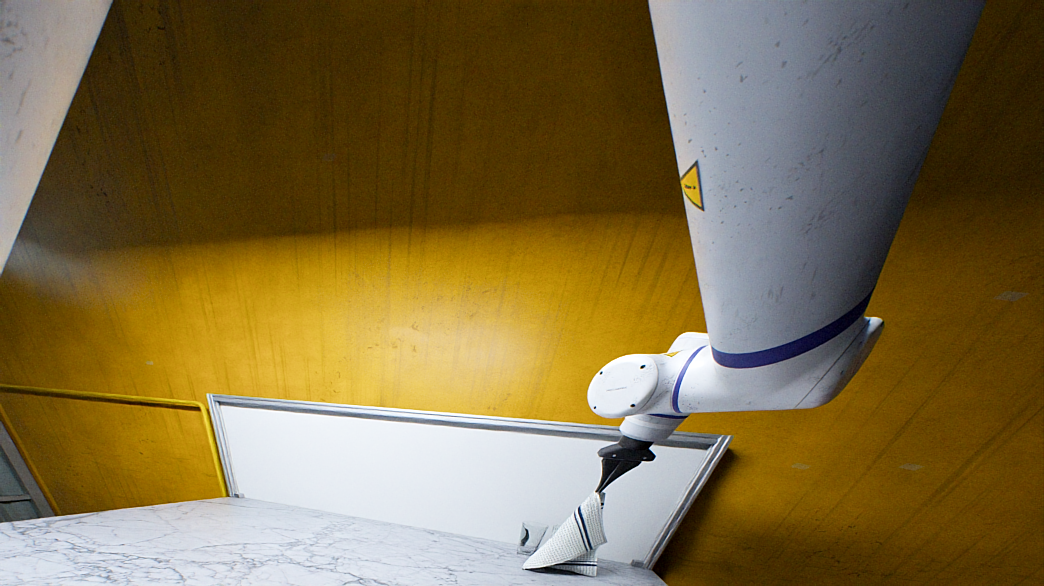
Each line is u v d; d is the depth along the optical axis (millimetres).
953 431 686
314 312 949
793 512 839
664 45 127
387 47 659
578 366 824
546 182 685
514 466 947
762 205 161
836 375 271
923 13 107
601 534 761
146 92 813
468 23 615
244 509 1132
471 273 797
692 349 357
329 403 991
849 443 743
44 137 115
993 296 590
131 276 1062
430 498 1079
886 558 828
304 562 719
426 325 880
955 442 693
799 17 107
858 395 702
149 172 898
